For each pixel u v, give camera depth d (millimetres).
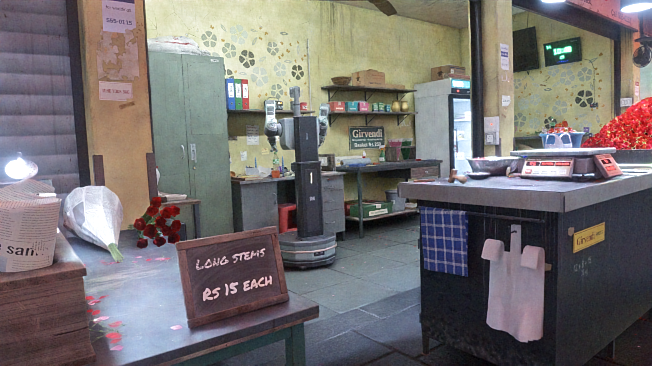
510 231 1612
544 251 1576
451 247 1823
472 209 1812
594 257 1740
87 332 574
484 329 1811
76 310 565
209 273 721
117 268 1072
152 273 1016
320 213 3728
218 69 3877
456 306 1920
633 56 4618
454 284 1920
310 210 3679
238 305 739
